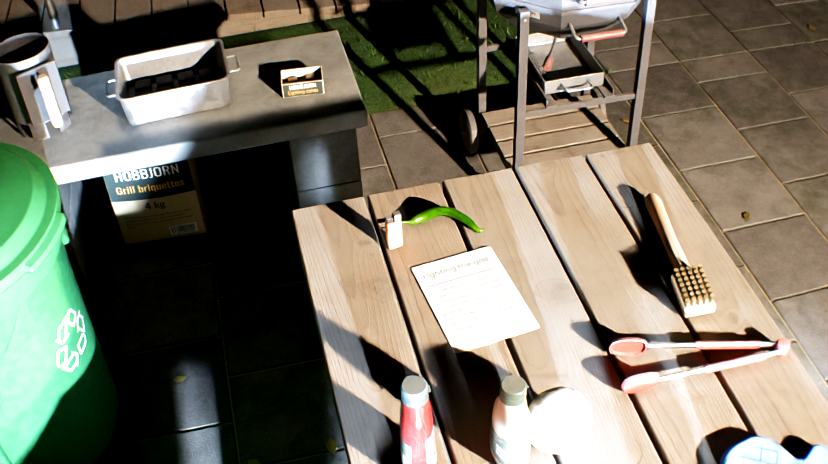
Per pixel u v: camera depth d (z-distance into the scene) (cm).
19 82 230.1
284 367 243.9
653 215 167.2
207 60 264.1
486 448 135.1
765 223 276.4
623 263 161.8
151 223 276.6
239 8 368.5
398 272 162.9
